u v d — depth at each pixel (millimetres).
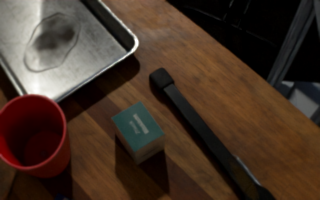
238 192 557
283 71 1322
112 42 674
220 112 616
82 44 672
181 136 597
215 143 574
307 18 1067
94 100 623
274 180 565
